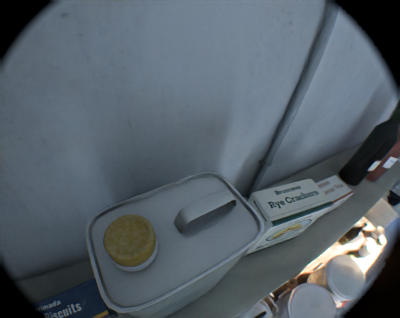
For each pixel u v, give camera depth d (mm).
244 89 247
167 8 144
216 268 144
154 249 145
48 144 176
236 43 195
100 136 198
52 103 153
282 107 314
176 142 256
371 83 425
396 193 1799
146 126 217
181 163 292
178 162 287
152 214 177
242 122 292
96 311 243
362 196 522
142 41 154
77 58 140
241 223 178
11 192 187
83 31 129
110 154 220
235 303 317
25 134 158
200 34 172
